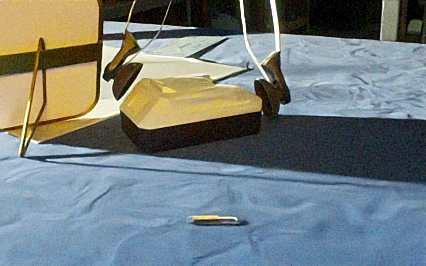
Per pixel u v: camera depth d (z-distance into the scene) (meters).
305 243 0.353
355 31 4.937
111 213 0.396
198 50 0.862
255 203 0.403
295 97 0.634
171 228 0.374
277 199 0.408
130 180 0.445
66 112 0.574
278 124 0.554
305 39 0.925
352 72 0.726
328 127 0.542
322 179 0.437
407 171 0.446
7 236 0.371
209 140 0.511
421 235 0.357
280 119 0.567
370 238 0.356
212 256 0.342
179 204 0.405
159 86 0.508
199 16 3.405
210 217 0.384
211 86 0.523
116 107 0.614
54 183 0.444
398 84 0.670
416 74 0.708
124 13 2.803
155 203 0.408
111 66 0.518
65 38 0.523
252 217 0.385
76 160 0.485
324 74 0.721
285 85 0.535
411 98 0.618
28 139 0.509
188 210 0.397
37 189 0.435
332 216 0.383
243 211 0.393
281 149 0.495
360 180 0.433
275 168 0.458
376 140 0.508
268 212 0.391
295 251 0.345
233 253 0.344
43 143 0.524
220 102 0.512
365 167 0.455
